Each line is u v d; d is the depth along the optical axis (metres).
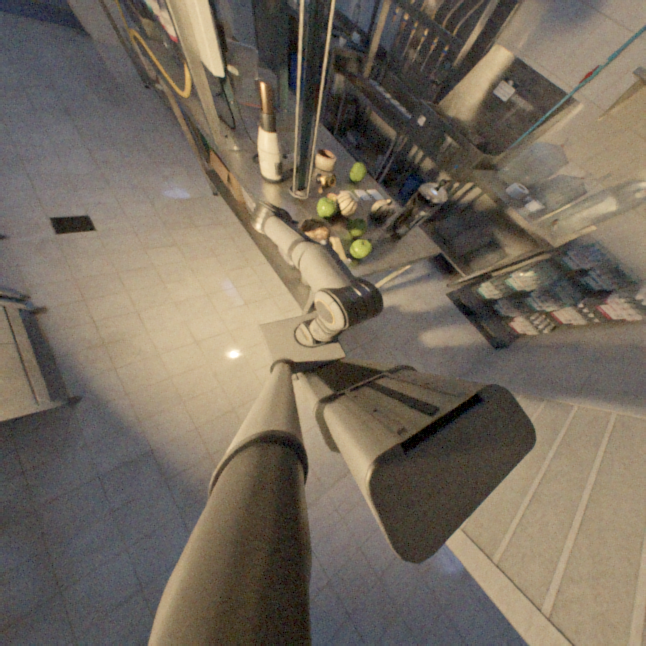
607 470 0.560
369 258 0.606
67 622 0.600
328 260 0.215
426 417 0.158
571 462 0.615
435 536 0.116
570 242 1.416
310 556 0.051
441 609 0.871
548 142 1.260
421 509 0.119
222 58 0.419
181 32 0.397
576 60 1.045
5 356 0.682
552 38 1.066
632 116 1.004
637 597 0.362
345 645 0.745
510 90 1.260
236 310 1.162
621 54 0.948
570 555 0.441
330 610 0.771
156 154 1.482
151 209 1.275
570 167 1.242
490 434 0.156
